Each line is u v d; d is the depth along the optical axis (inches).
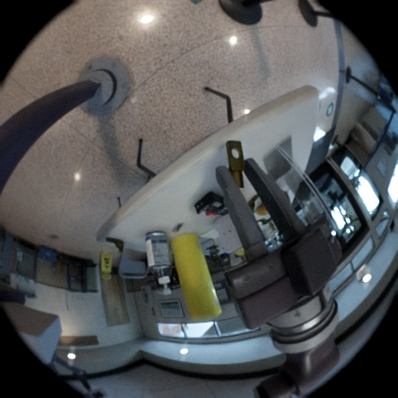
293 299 2.02
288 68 20.74
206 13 8.59
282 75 23.31
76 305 61.83
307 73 20.54
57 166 25.10
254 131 7.28
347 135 57.89
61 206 37.23
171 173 8.88
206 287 13.62
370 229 31.50
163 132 33.40
